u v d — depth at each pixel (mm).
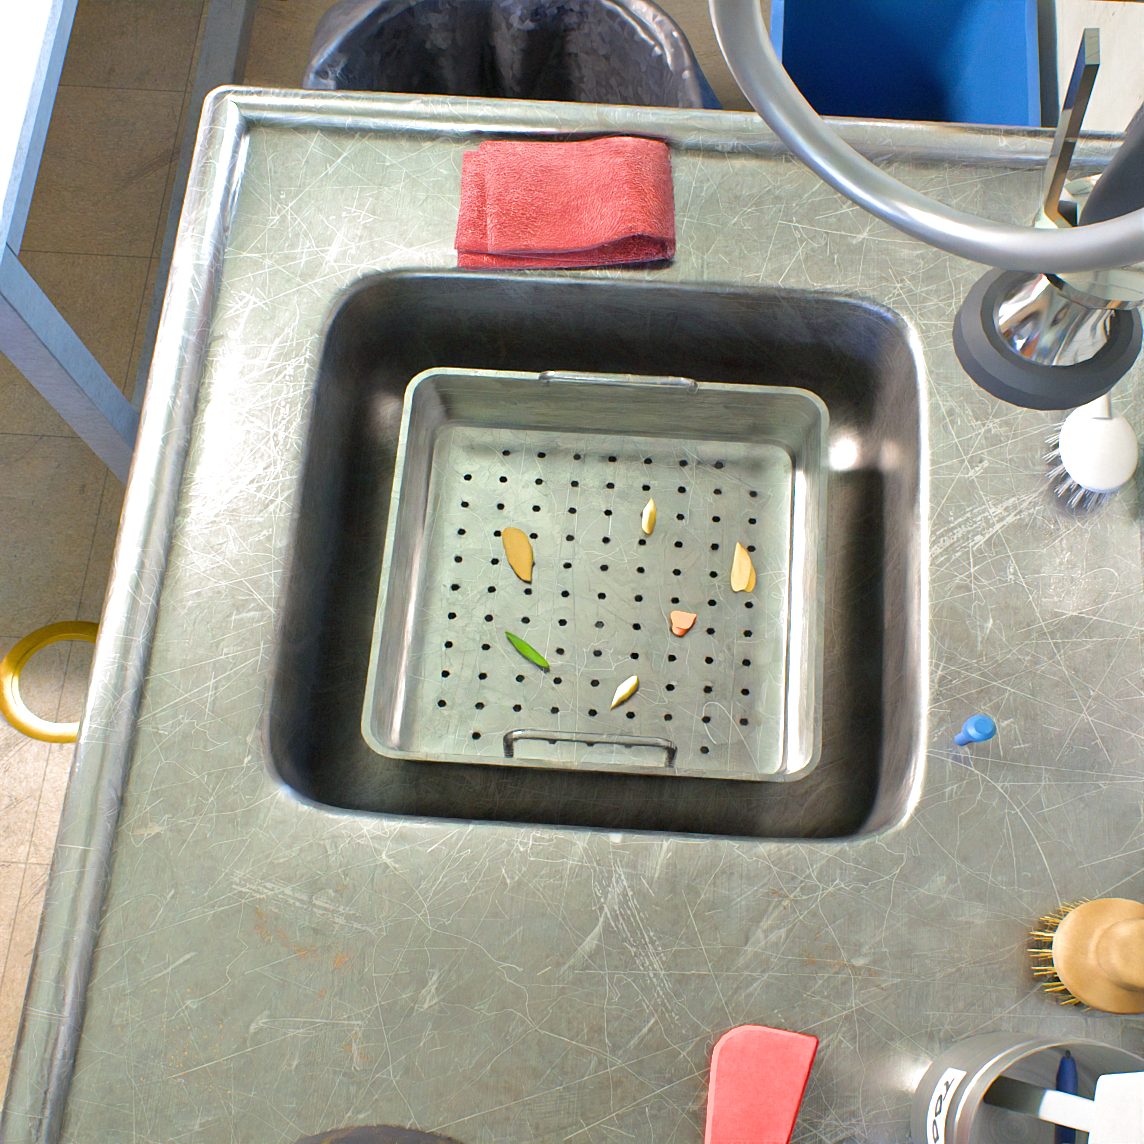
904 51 1506
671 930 805
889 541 974
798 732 950
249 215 960
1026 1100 700
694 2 1524
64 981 778
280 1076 778
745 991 794
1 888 1666
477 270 944
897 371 968
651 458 1061
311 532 935
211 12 1815
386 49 1436
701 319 988
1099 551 882
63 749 1722
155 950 800
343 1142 754
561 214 940
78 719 1734
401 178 970
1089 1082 775
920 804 829
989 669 856
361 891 811
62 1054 769
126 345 1904
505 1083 777
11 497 1831
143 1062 780
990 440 906
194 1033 786
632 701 999
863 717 988
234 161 961
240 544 881
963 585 874
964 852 820
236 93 969
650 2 1389
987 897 811
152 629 857
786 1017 789
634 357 1056
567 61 1512
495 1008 790
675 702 999
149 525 866
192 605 868
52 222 1967
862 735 984
